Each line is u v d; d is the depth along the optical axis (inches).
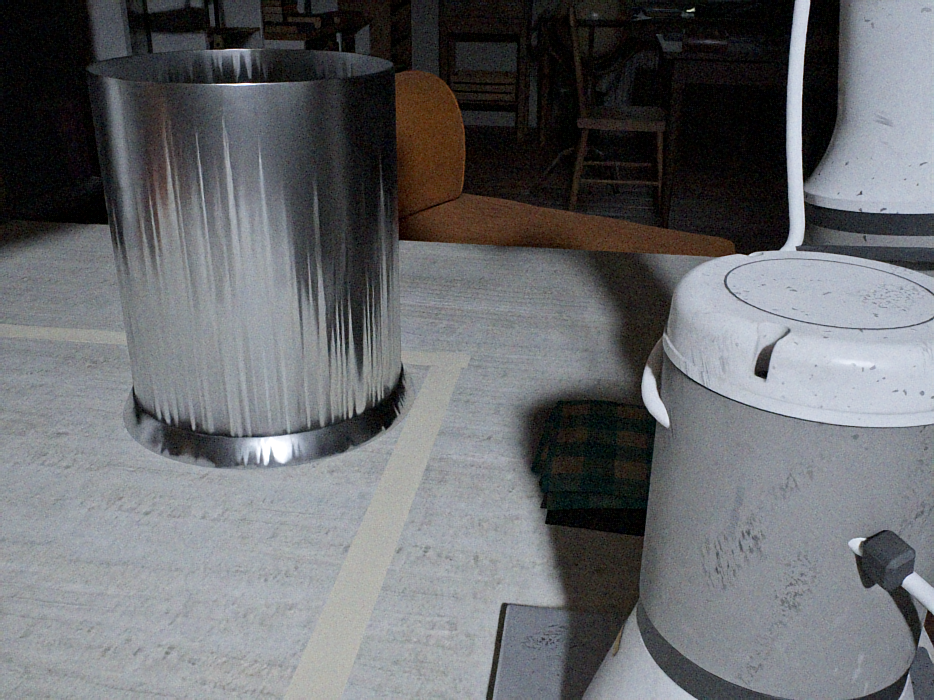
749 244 144.80
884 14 12.33
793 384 9.15
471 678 16.64
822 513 9.54
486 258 39.33
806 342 9.09
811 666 10.33
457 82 226.53
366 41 192.77
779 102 213.71
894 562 9.21
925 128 12.39
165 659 16.99
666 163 143.70
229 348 22.23
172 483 22.57
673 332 10.51
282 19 162.66
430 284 36.20
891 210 12.50
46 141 75.49
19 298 34.25
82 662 16.90
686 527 10.64
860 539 9.60
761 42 143.97
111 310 33.23
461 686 16.45
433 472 23.18
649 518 11.67
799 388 9.14
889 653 10.47
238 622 17.95
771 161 202.97
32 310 33.14
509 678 15.79
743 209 164.60
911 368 8.89
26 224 43.32
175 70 25.85
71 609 18.24
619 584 19.16
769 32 139.16
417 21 233.36
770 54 133.04
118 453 23.87
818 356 9.00
